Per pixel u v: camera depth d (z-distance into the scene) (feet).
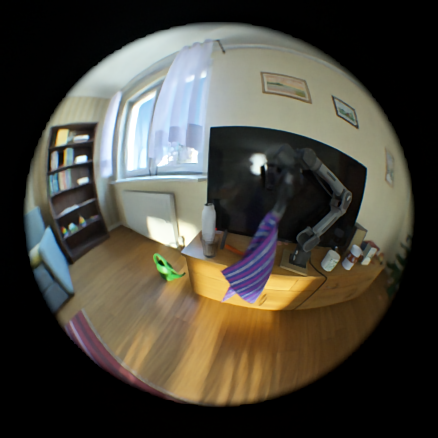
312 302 1.377
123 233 4.445
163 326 1.380
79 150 1.564
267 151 1.321
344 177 0.967
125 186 3.888
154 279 2.605
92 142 1.889
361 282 0.750
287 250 1.711
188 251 1.713
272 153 1.309
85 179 2.151
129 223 4.200
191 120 1.487
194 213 3.189
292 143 1.148
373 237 1.263
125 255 3.172
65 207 1.530
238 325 1.619
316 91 0.763
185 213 3.291
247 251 0.883
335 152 0.899
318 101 0.935
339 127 1.014
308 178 1.252
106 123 1.980
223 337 1.336
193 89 1.156
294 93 1.107
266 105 1.560
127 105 2.392
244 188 1.628
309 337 0.800
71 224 1.839
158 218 3.304
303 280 1.244
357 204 0.961
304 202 1.397
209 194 1.833
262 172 1.459
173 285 2.564
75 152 1.383
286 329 1.279
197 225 3.317
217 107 1.889
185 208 3.224
